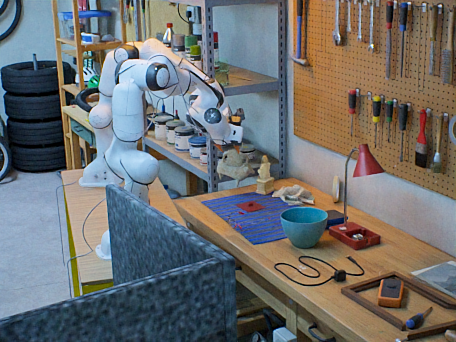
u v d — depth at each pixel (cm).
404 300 242.8
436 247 285.4
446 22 258.0
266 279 270.8
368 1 286.5
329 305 241.2
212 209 327.0
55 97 660.9
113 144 266.4
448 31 253.1
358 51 305.0
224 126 292.7
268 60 375.4
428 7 264.7
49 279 465.0
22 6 691.7
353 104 308.6
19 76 647.5
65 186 352.3
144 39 512.6
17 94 683.2
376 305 236.1
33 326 143.1
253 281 289.8
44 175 669.9
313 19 329.9
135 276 210.6
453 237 276.1
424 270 262.8
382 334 222.8
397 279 255.2
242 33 394.8
